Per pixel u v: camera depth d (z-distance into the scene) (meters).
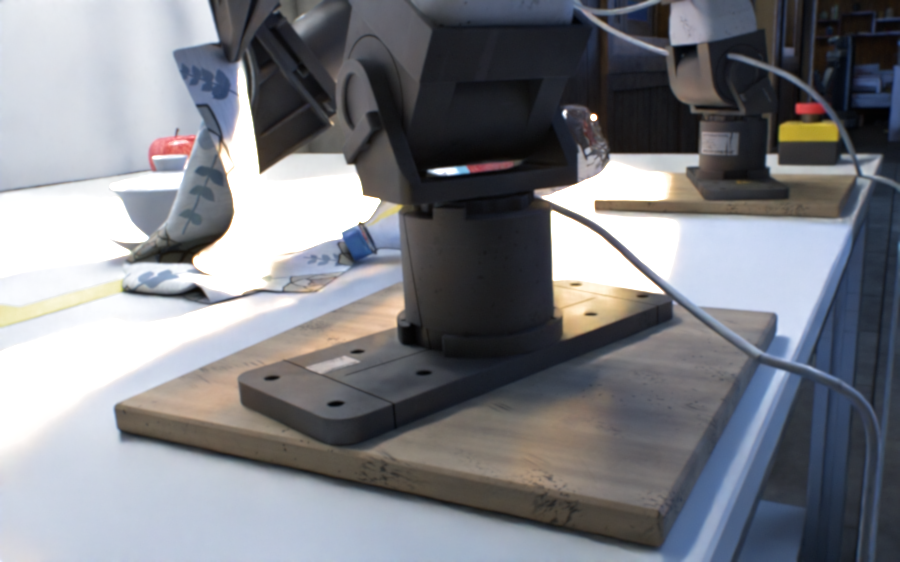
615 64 2.709
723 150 0.800
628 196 0.795
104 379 0.389
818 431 1.229
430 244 0.326
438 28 0.287
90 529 0.256
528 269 0.330
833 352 1.201
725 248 0.607
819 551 1.286
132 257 0.599
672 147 3.572
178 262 0.613
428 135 0.322
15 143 1.217
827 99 11.849
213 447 0.303
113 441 0.319
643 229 0.693
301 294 0.530
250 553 0.238
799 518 1.288
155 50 1.400
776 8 5.895
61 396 0.370
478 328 0.329
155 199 0.630
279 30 0.627
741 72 0.763
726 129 0.794
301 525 0.252
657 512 0.228
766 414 0.317
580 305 0.397
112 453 0.309
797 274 0.523
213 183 0.575
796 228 0.668
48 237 0.787
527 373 0.333
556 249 0.630
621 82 2.795
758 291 0.488
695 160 1.183
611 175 1.058
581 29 0.315
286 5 2.528
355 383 0.307
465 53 0.299
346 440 0.278
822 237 0.629
